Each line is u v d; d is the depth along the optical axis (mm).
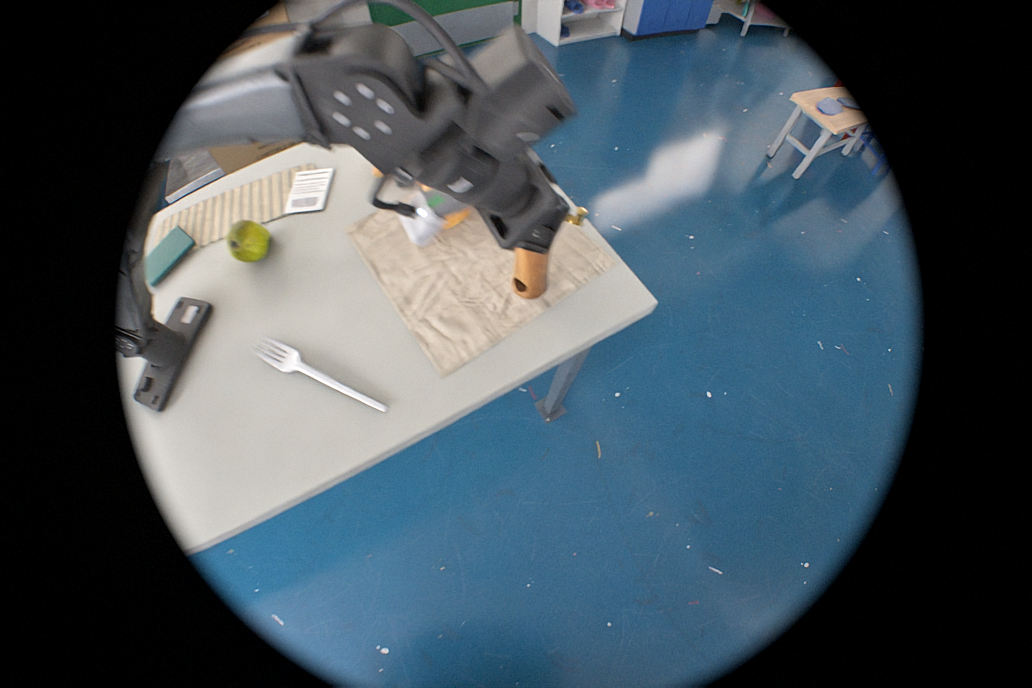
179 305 508
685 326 1504
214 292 533
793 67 2824
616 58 2562
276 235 588
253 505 397
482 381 481
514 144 236
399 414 458
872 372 1425
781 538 1126
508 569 1086
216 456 420
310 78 176
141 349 400
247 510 394
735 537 1133
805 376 1411
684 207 1827
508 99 209
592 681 934
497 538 1128
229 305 523
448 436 1273
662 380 1391
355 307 527
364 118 196
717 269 1649
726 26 3129
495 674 942
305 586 1028
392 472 1210
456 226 602
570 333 517
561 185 1867
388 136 209
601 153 2000
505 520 1154
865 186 2045
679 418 1324
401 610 1017
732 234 1755
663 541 1130
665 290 1584
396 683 910
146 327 393
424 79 213
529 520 1156
